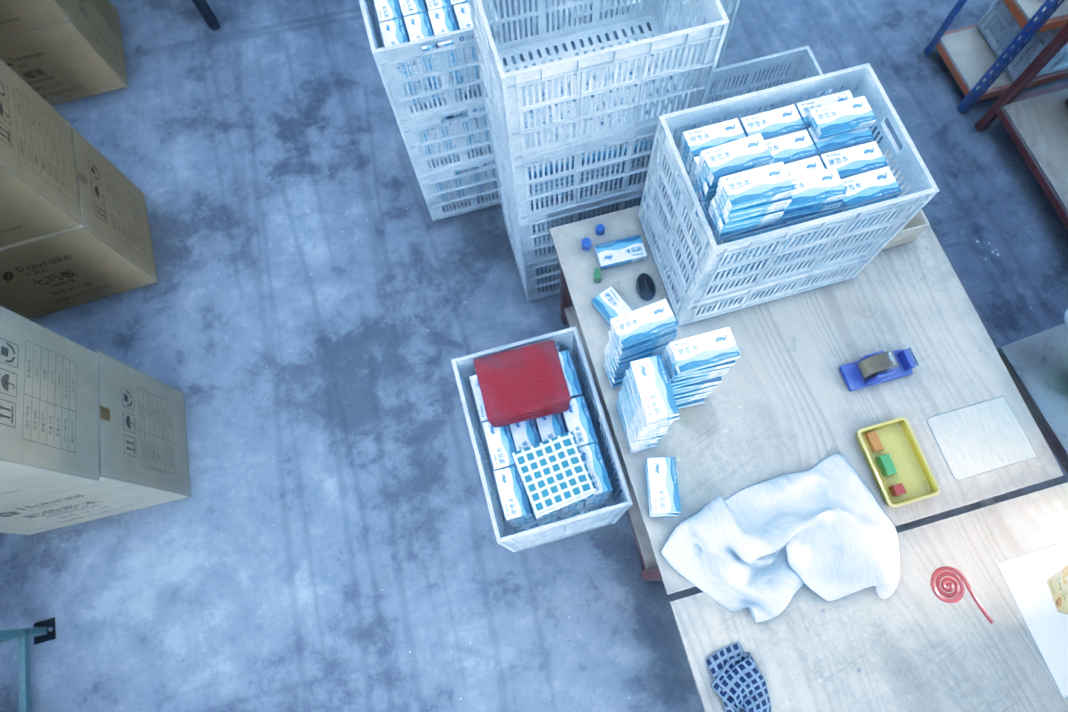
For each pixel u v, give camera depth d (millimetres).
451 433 2809
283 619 2587
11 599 2634
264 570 2648
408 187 3202
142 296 3049
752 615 1849
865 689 1791
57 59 3182
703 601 1873
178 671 2536
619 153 2201
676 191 2001
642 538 2469
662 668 2500
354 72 3430
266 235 3136
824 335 2119
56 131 2630
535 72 1688
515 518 2051
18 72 3184
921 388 2055
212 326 2993
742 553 1827
